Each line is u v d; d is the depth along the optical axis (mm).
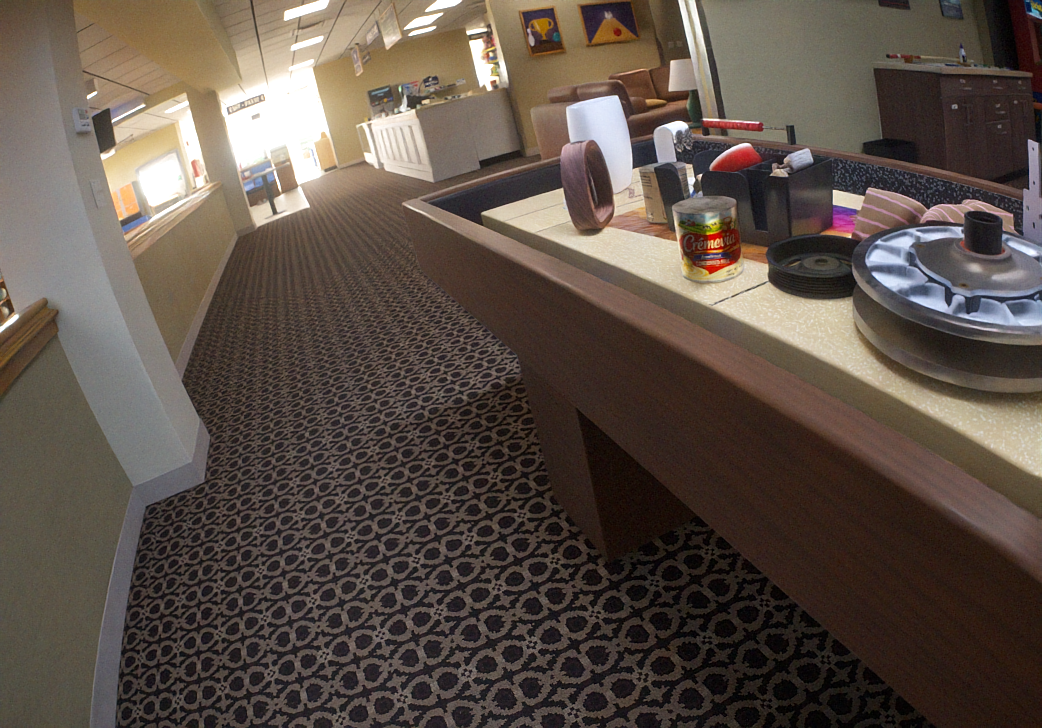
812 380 537
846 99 2901
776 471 412
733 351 460
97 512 1510
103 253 1622
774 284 661
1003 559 221
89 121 1576
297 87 16003
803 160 726
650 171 944
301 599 1394
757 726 861
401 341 2756
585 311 638
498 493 1639
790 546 424
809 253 714
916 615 298
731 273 708
